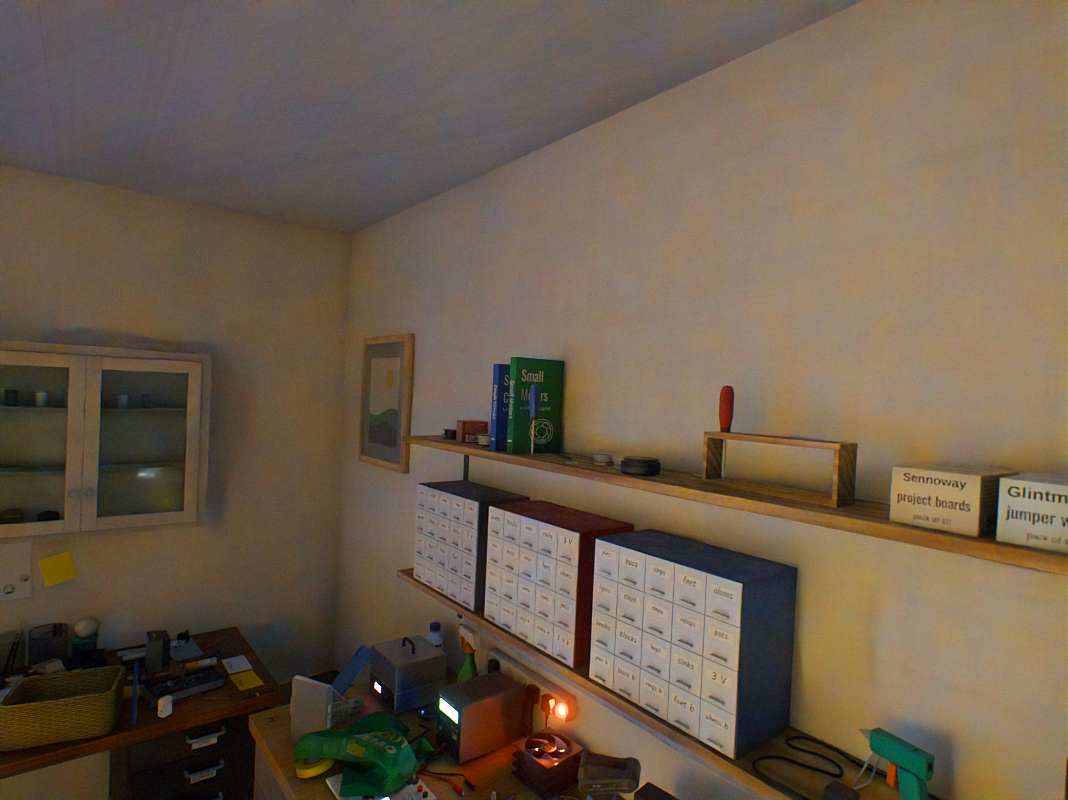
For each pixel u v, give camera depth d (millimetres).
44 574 2119
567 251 1579
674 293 1303
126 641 2279
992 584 852
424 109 1476
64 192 2114
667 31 1119
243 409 2502
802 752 993
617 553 1168
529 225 1710
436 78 1326
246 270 2488
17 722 1620
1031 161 830
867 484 985
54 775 2160
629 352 1400
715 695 990
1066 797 686
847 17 1031
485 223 1886
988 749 850
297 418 2639
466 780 1395
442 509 1691
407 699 1691
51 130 1708
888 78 977
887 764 951
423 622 2126
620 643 1156
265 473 2566
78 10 1136
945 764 890
